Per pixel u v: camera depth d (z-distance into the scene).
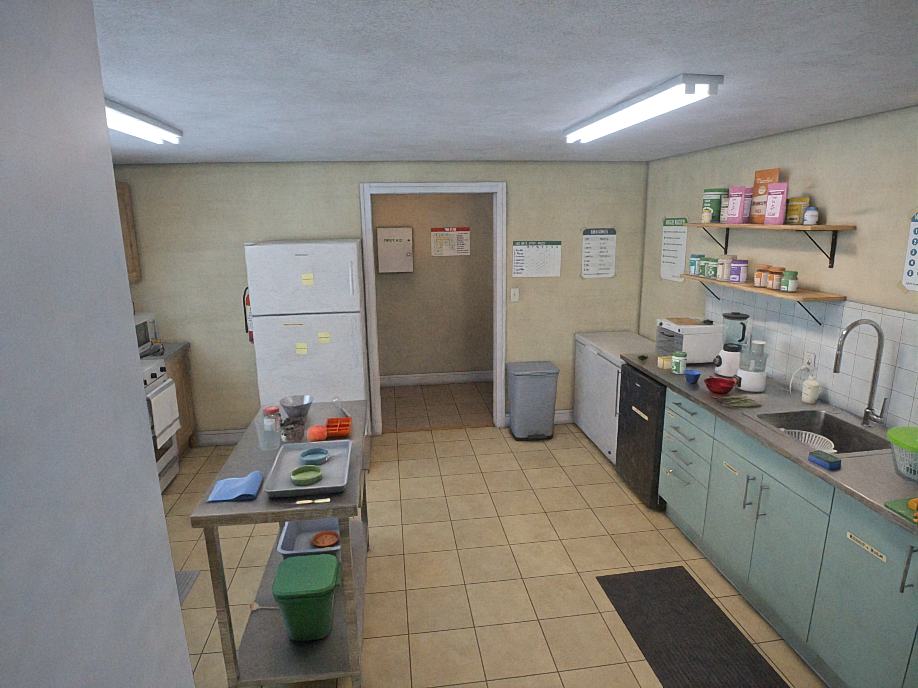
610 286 4.664
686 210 3.932
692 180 3.834
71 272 0.181
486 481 3.828
